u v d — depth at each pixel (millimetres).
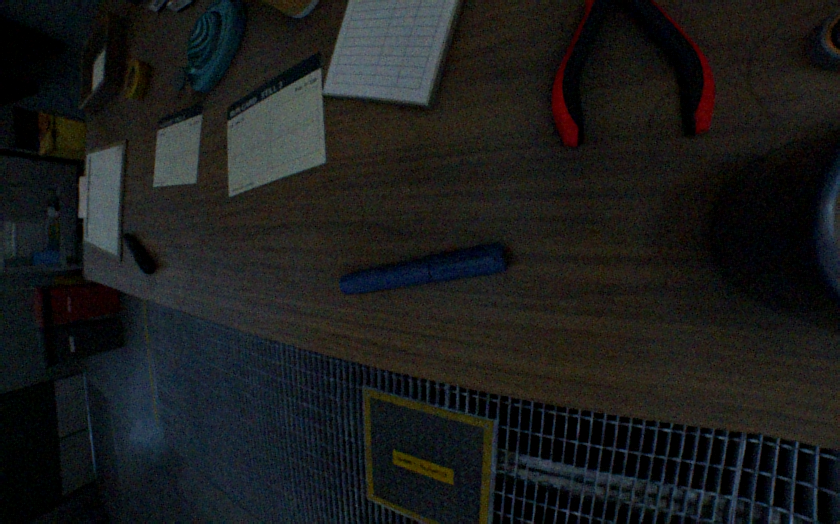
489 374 190
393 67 205
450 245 199
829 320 75
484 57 185
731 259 118
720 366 135
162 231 391
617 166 156
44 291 2251
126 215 464
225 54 296
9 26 625
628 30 149
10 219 2883
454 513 1163
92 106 534
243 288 300
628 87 151
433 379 208
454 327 199
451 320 200
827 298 70
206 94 333
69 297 2415
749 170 112
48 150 2185
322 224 248
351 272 236
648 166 149
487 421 1095
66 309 2395
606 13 153
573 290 167
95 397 3618
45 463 3490
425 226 207
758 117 125
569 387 169
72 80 870
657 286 149
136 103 447
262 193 282
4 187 2842
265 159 277
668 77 142
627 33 149
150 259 414
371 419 1331
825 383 116
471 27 188
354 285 213
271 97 273
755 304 128
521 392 181
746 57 125
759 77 123
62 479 3619
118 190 472
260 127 280
